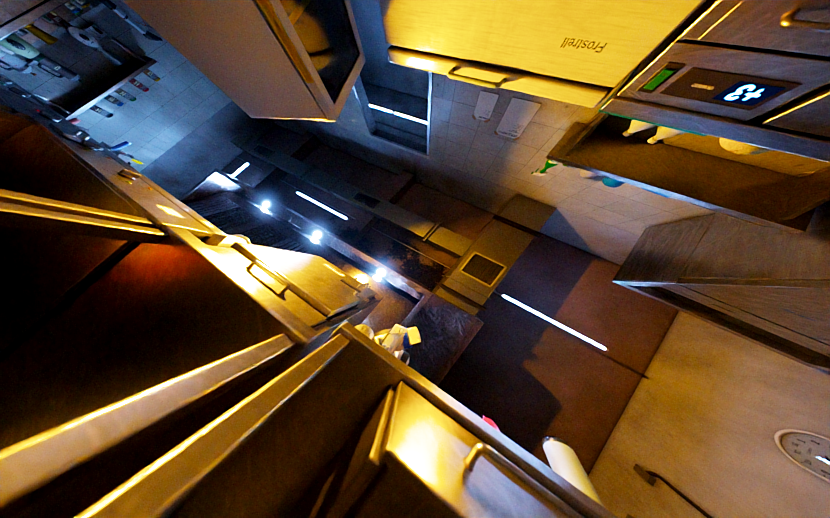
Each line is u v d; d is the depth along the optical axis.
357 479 0.211
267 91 0.607
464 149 1.743
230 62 0.531
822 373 1.171
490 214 2.587
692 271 1.026
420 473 0.210
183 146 2.976
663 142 0.971
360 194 2.540
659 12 0.367
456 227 2.592
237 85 0.605
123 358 0.335
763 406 1.252
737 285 0.846
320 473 0.332
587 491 0.388
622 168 0.960
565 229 2.079
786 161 0.819
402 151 2.312
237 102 0.678
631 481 1.474
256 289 0.368
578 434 1.780
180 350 0.326
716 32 0.354
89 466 0.120
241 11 0.409
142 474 0.118
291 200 3.120
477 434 0.321
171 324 0.344
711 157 0.918
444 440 0.273
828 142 0.396
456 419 0.331
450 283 1.739
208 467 0.135
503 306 2.207
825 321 0.783
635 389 1.827
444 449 0.258
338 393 0.368
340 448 0.340
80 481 0.282
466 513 0.196
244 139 3.102
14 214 0.258
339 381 0.374
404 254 2.567
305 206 3.043
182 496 0.120
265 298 0.355
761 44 0.343
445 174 2.294
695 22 0.360
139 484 0.114
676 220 1.324
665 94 0.455
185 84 2.598
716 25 0.348
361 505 0.213
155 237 0.396
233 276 0.369
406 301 1.883
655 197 1.251
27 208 0.274
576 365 1.945
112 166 0.619
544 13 0.440
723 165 0.899
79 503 0.273
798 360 1.128
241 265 0.485
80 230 0.312
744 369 1.409
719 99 0.421
